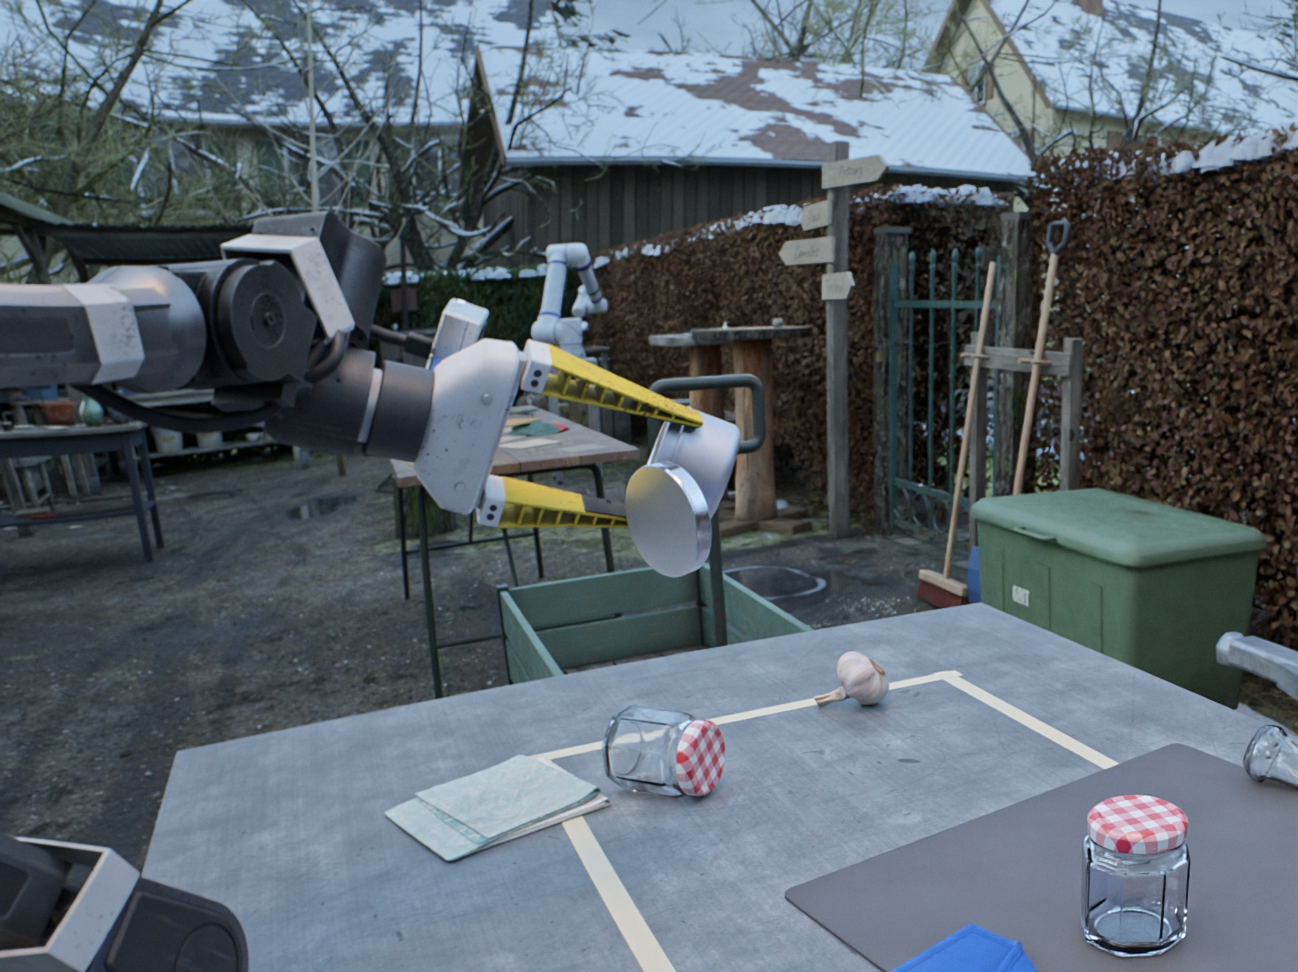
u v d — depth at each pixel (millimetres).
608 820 814
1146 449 3860
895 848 801
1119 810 679
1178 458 3838
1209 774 944
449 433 542
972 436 4286
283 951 601
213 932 392
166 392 7727
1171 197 3537
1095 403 4103
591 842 779
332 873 698
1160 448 3812
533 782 849
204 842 718
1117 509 3308
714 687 1104
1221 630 3188
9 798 2309
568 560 4916
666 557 638
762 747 965
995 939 686
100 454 8184
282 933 620
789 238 6122
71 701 2969
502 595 2337
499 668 3452
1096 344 4028
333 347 473
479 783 840
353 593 4316
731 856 775
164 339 369
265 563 4855
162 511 6358
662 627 2653
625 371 9490
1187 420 3713
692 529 617
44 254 6577
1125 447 3987
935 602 4305
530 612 2429
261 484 7382
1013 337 4305
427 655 3553
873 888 740
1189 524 3132
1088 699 1115
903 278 5128
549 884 717
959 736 1009
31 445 4420
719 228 6898
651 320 8525
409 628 3847
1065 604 3173
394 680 3280
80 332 330
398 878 703
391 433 517
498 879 716
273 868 695
